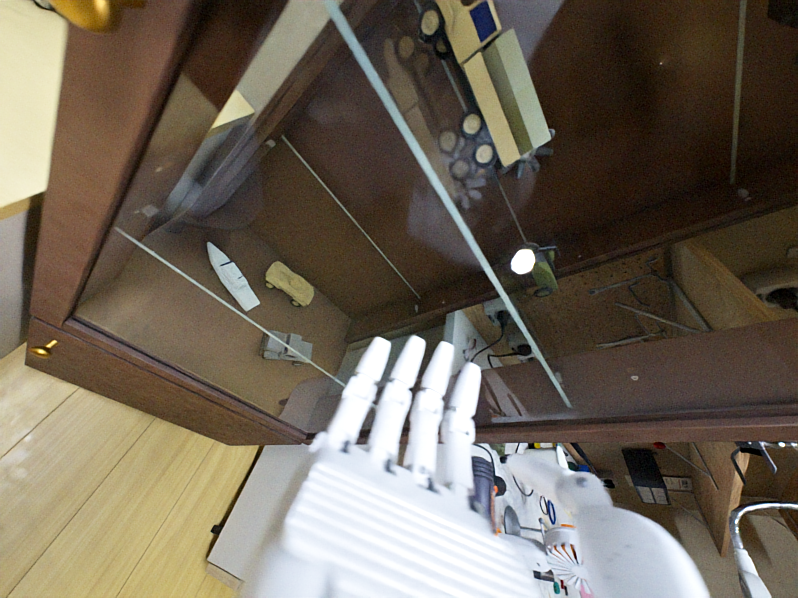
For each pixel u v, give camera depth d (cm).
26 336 62.1
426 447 12.7
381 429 12.5
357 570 5.6
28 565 57.3
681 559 6.6
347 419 12.2
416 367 15.7
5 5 27.0
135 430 75.5
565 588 72.8
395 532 6.9
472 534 8.2
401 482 9.8
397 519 7.4
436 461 47.3
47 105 27.2
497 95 25.9
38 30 28.4
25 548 57.6
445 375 16.0
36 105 26.5
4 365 62.2
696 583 6.2
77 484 65.2
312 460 9.2
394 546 6.5
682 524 165.6
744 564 44.9
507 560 7.8
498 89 25.6
